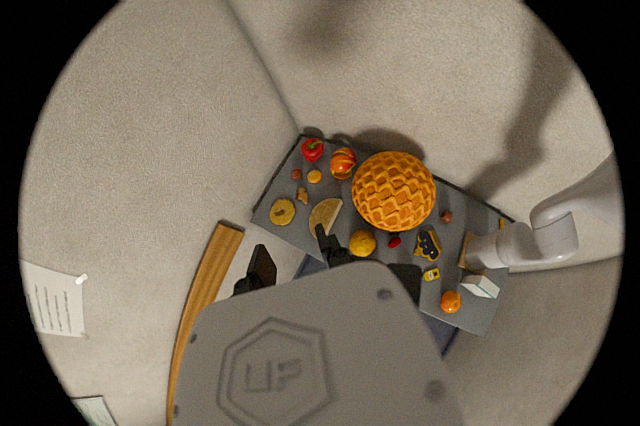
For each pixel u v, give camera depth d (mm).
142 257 294
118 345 208
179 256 408
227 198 504
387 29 163
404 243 459
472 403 366
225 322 59
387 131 439
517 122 157
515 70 80
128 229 243
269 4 153
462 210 433
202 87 261
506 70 95
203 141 345
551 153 125
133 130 177
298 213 561
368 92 340
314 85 388
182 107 250
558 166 124
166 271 375
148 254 309
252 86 373
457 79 185
